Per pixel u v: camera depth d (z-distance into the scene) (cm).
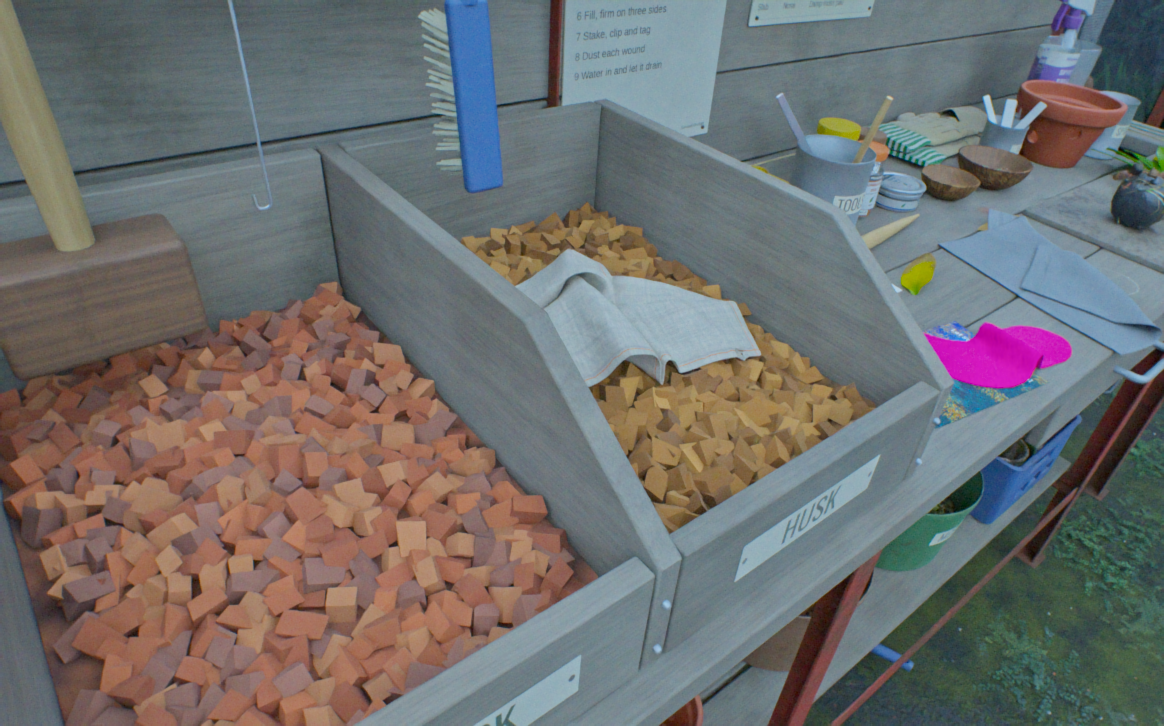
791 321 67.4
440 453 52.4
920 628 154.5
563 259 62.9
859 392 64.0
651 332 59.5
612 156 79.4
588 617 38.7
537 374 44.8
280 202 61.4
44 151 42.9
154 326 49.6
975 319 87.2
